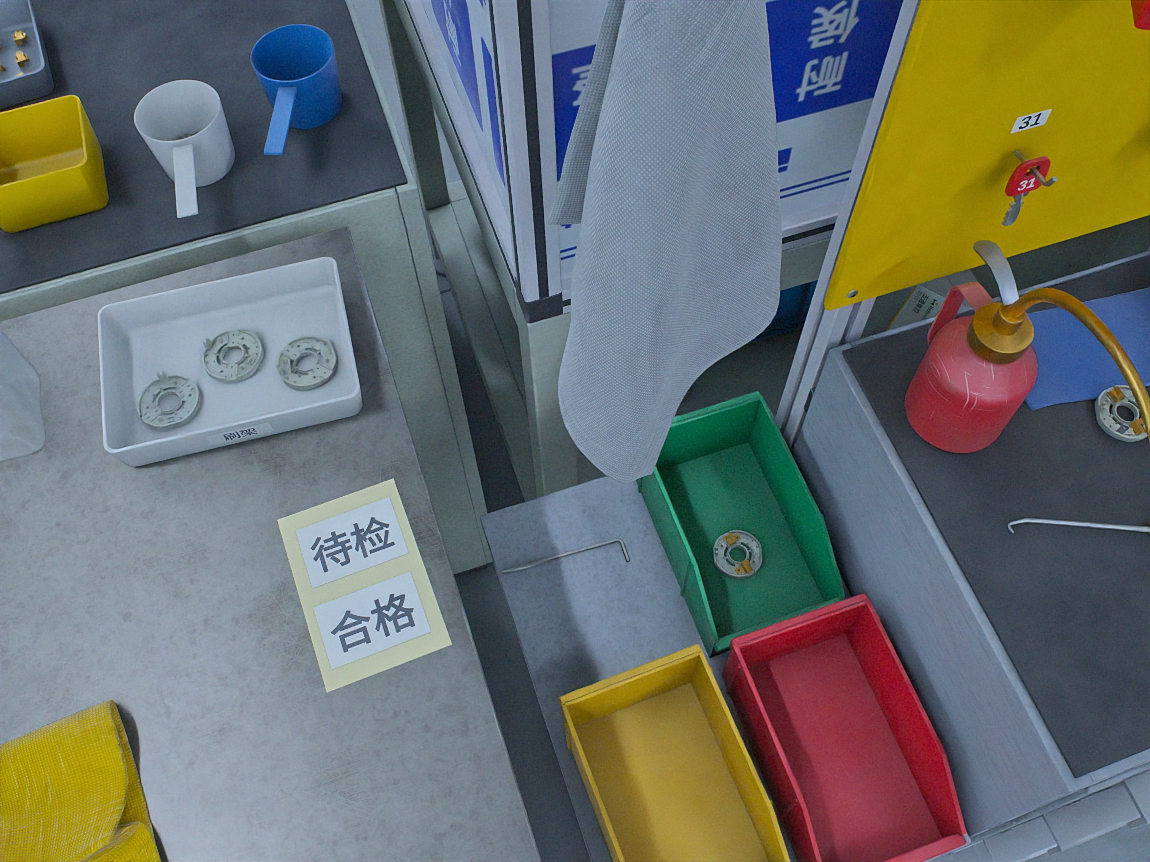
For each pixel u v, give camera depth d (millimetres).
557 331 853
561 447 1030
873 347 722
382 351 702
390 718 583
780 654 789
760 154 461
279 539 637
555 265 778
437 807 560
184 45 851
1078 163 621
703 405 1405
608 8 411
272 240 772
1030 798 629
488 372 1435
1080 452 680
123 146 797
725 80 404
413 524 640
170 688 593
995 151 581
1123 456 678
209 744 577
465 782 566
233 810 560
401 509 644
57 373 698
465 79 845
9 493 654
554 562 840
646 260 451
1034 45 513
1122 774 601
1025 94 545
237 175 781
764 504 859
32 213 744
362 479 656
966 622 644
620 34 392
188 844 552
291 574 626
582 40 619
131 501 651
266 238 768
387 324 904
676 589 828
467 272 1518
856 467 741
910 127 537
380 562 627
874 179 566
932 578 673
